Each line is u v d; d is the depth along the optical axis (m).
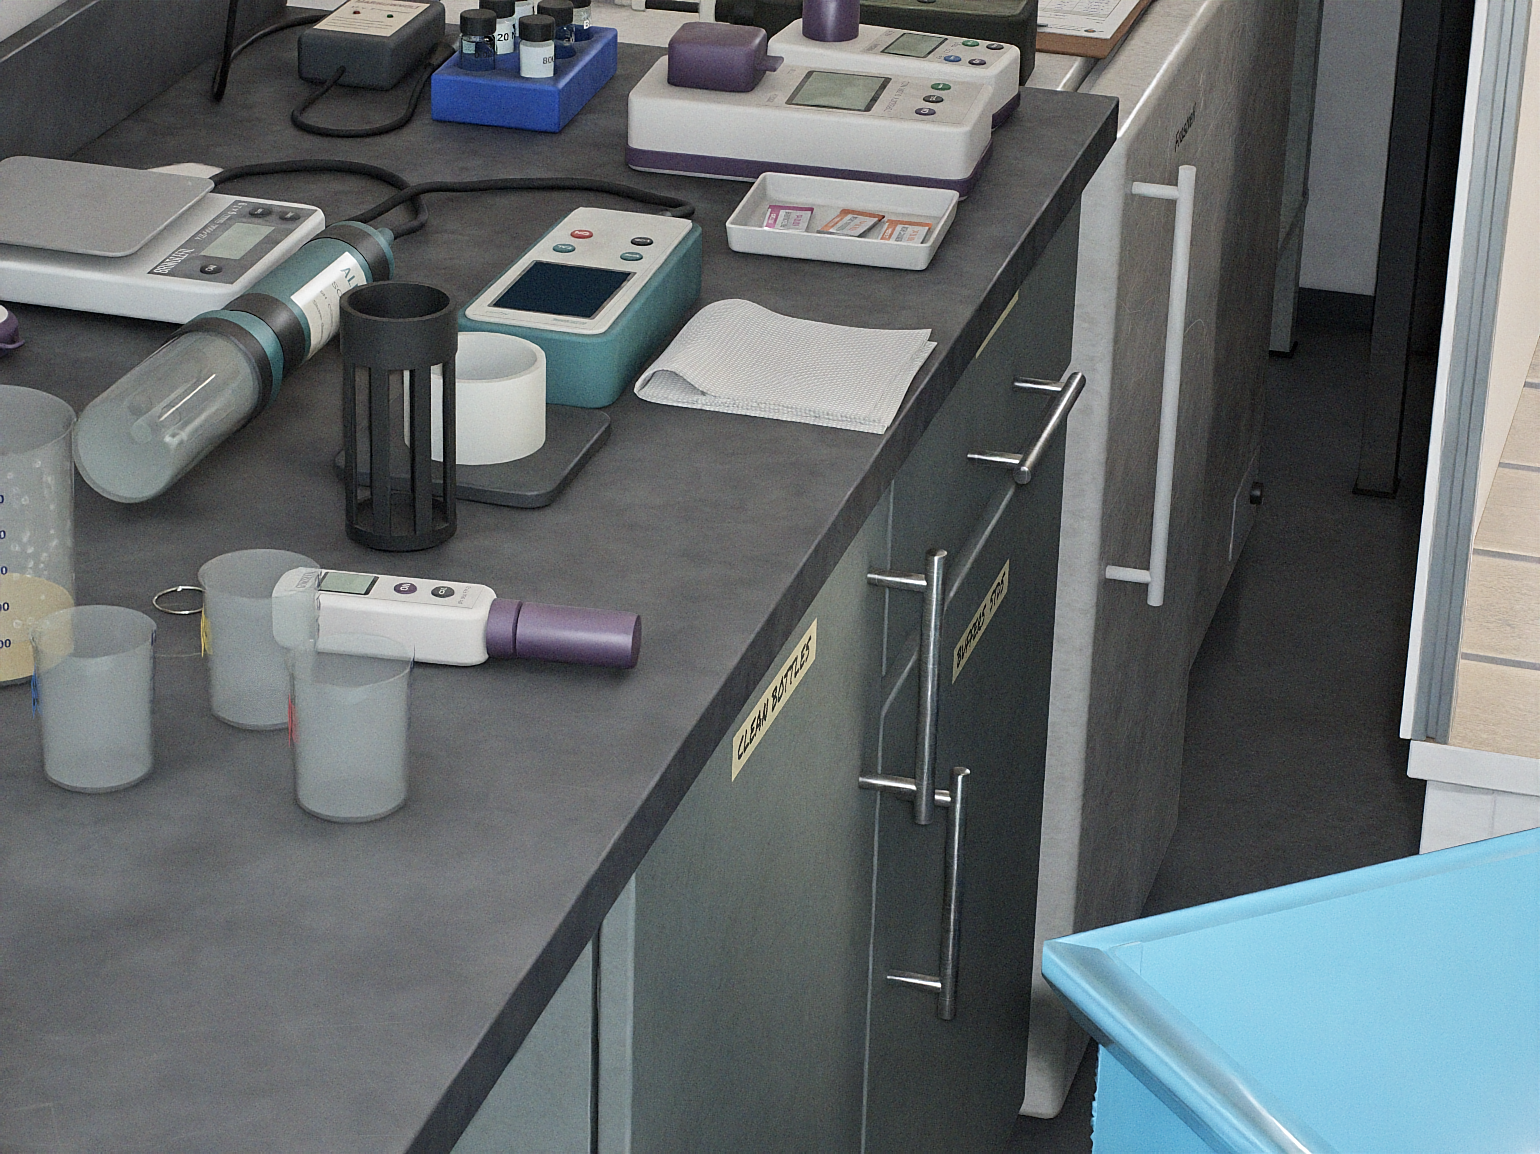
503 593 1.942
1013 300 2.539
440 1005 1.584
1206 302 3.291
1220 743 3.825
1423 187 4.240
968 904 2.682
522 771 1.770
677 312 2.276
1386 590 4.160
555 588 1.949
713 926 1.995
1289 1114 1.246
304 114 2.616
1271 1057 1.389
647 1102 1.915
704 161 2.512
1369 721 3.878
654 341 2.234
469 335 2.105
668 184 2.507
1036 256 2.483
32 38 2.448
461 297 2.313
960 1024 2.715
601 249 2.264
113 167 2.376
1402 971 1.402
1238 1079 1.264
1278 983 1.377
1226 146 3.279
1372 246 4.816
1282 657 4.004
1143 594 3.171
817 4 2.637
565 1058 1.880
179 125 2.588
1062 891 3.038
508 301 2.183
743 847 2.034
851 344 2.242
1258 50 3.734
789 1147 2.239
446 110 2.604
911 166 2.484
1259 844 3.640
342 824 1.721
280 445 2.103
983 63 2.607
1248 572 4.192
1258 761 3.793
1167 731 3.418
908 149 2.480
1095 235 2.823
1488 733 2.130
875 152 2.486
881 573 2.229
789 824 2.128
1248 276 3.886
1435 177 4.697
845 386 2.181
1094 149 2.632
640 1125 1.908
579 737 1.802
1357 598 4.140
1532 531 2.379
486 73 2.601
